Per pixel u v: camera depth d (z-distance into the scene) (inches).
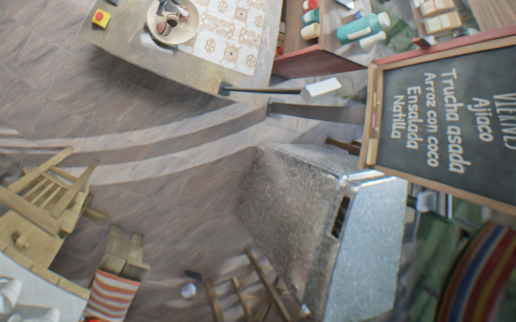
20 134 42.72
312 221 16.66
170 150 47.66
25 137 42.67
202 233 34.36
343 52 28.72
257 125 52.46
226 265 27.77
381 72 21.94
